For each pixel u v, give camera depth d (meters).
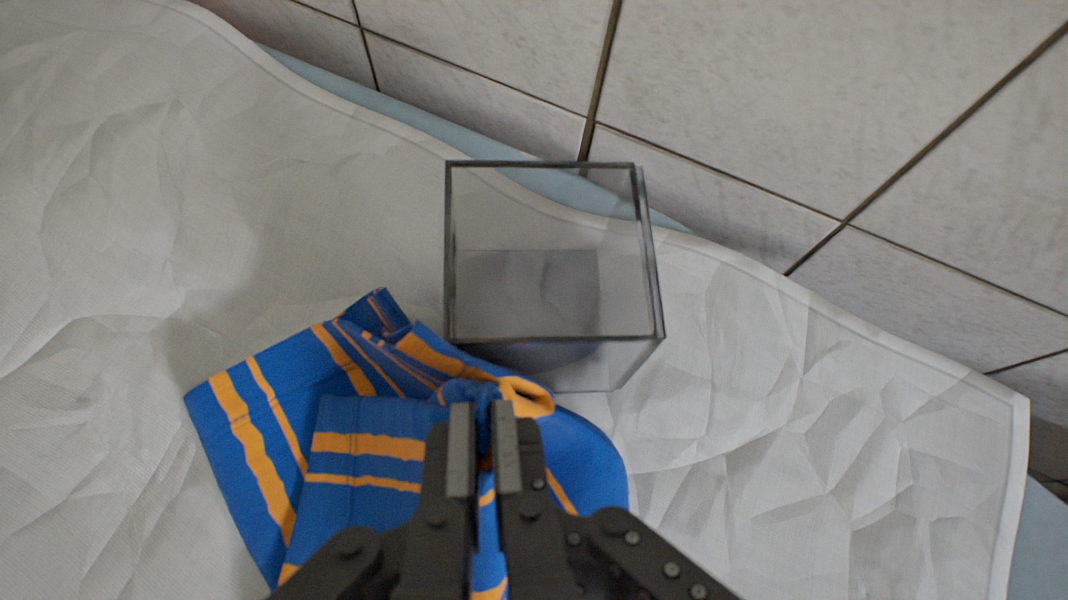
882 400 0.285
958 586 0.257
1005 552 0.263
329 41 0.388
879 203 0.305
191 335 0.280
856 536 0.263
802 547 0.261
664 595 0.112
